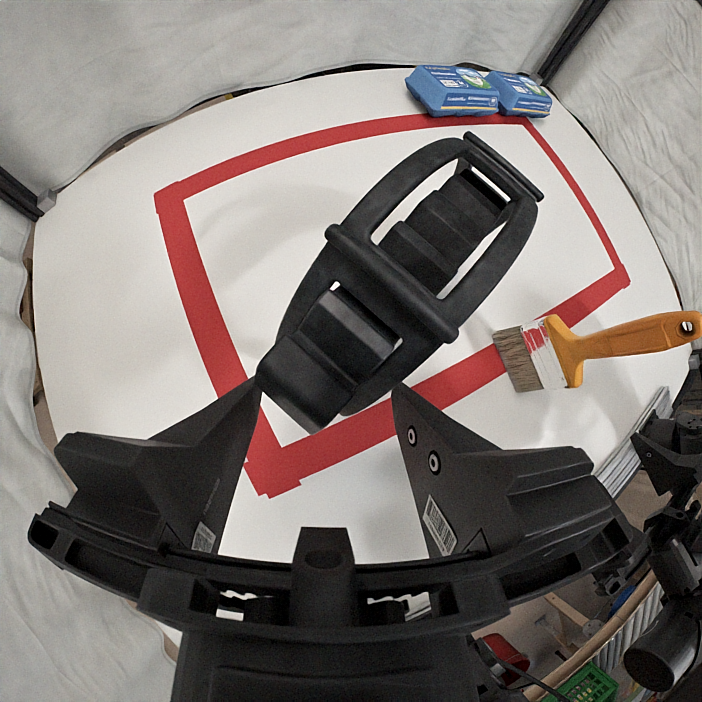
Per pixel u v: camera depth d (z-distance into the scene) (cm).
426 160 9.0
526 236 9.1
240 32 23.1
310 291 10.8
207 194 30.8
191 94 30.6
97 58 15.2
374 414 29.3
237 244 30.3
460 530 6.6
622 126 34.2
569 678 38.9
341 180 32.8
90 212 28.9
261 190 31.5
